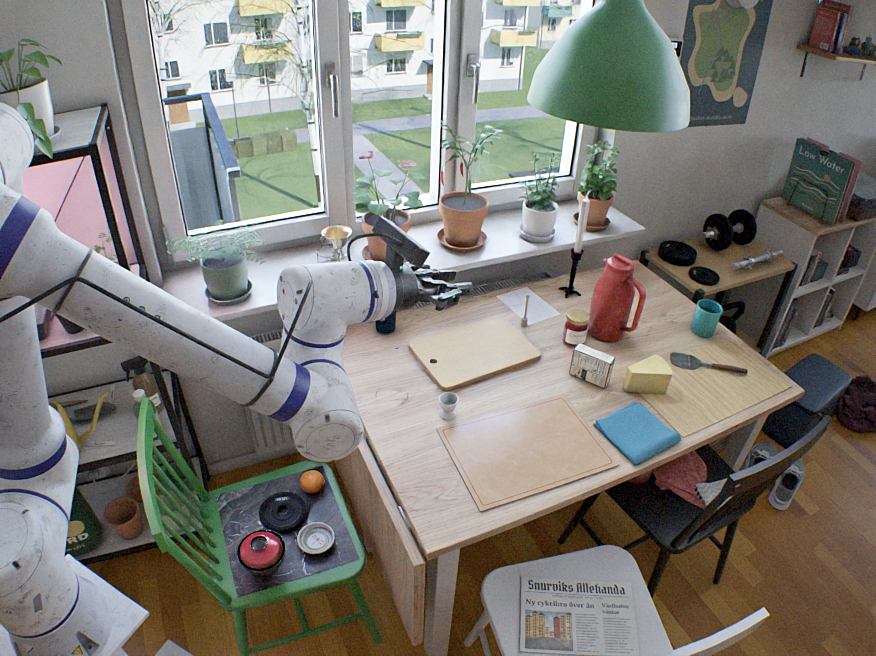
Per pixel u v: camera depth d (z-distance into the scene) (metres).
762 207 2.613
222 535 1.451
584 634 1.250
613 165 1.943
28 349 0.773
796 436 2.264
